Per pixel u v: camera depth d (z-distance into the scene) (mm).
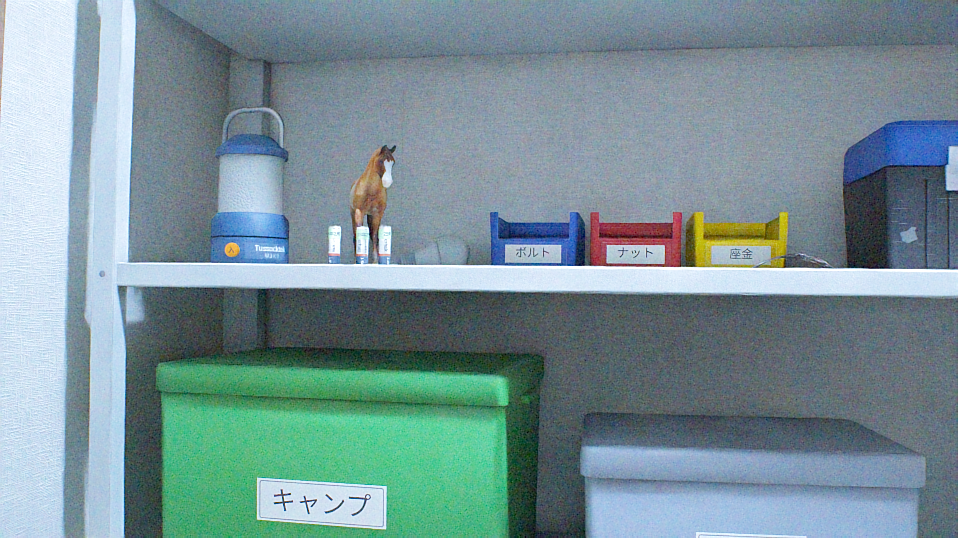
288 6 1143
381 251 1035
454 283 934
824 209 1284
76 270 1054
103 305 1001
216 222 1080
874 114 1275
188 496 1025
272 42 1311
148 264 999
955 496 1240
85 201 1071
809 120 1291
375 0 1117
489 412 955
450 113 1389
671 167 1326
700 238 1110
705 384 1308
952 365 1246
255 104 1408
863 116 1278
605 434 1041
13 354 943
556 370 1349
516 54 1373
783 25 1186
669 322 1320
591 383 1339
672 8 1128
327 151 1424
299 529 997
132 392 1179
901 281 854
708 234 1262
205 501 1020
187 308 1329
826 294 867
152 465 1230
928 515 1246
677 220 1115
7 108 927
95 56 1085
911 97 1266
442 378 962
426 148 1395
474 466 958
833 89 1286
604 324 1338
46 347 999
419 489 970
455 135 1387
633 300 1331
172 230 1282
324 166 1424
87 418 1078
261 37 1285
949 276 846
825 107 1288
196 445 1023
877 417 1263
